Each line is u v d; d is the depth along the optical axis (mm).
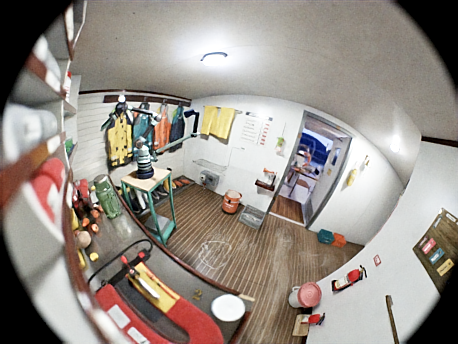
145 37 172
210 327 143
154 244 425
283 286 887
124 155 1114
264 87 1130
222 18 173
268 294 798
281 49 368
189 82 1087
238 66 712
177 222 1507
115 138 884
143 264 305
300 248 1456
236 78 988
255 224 1724
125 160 1155
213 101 1795
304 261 1223
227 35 313
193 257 1106
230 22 203
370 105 360
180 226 1462
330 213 1602
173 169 2296
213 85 1248
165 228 1160
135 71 492
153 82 858
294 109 1375
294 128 1477
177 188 2176
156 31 164
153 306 160
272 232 1733
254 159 1885
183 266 372
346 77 313
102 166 851
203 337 97
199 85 1227
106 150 857
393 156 550
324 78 481
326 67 349
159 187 1841
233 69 779
